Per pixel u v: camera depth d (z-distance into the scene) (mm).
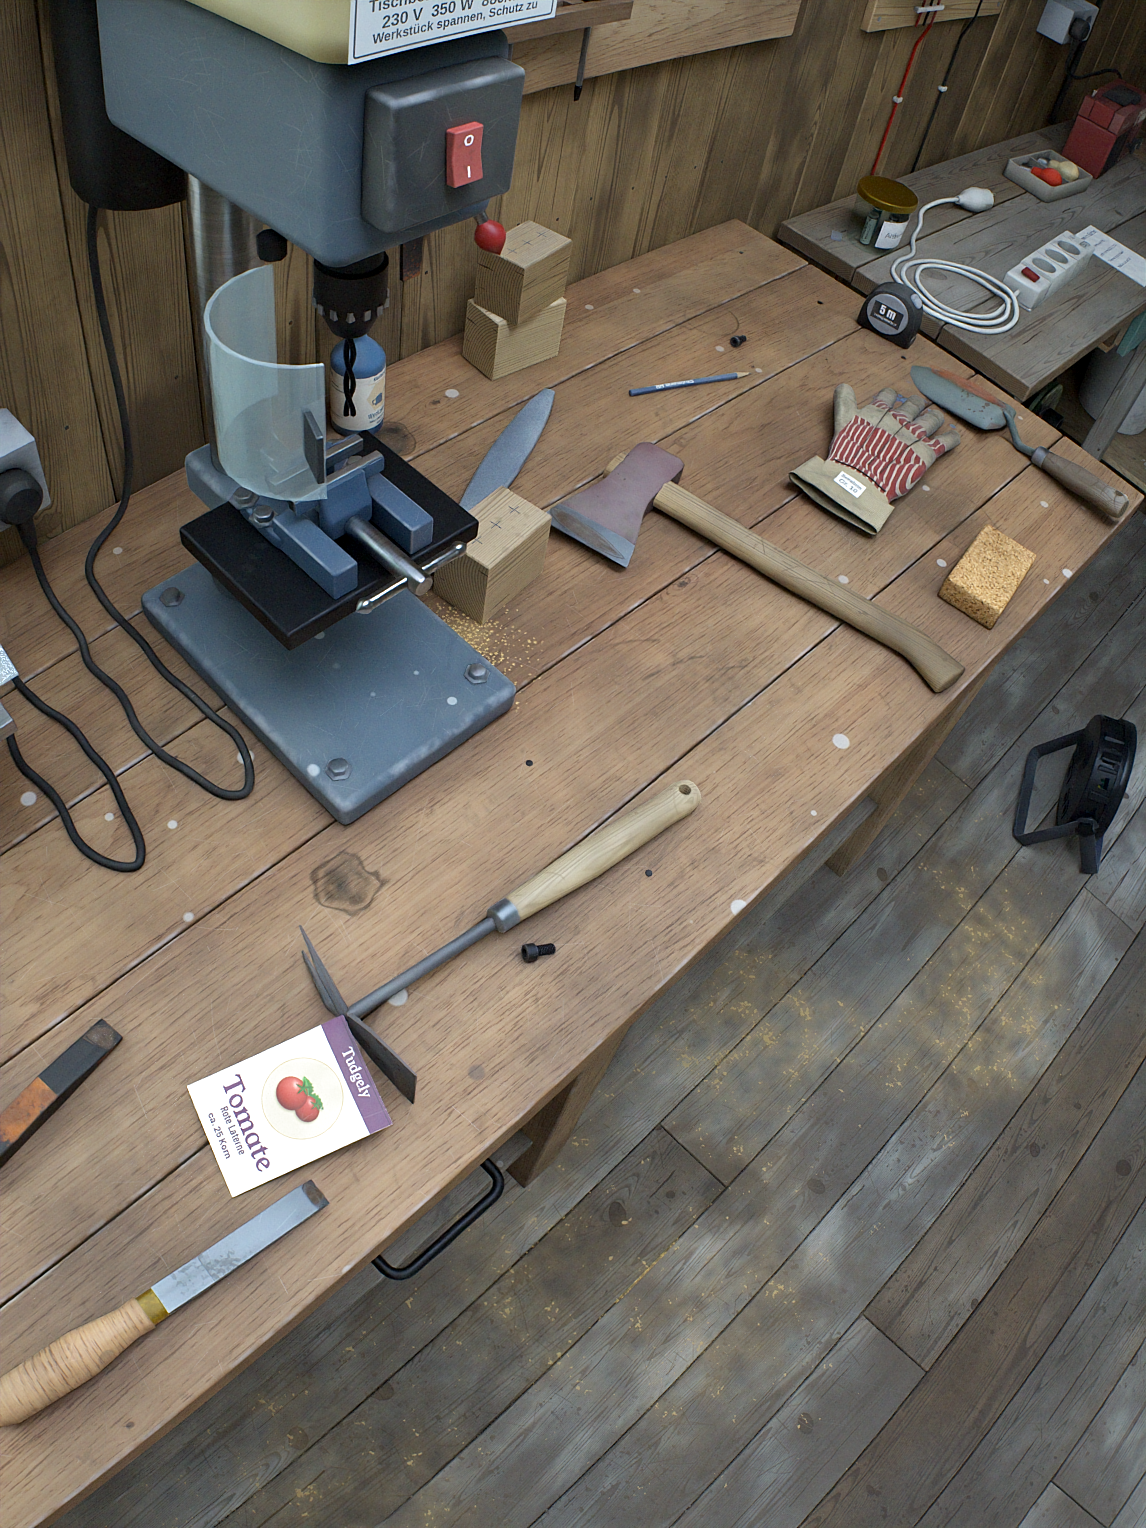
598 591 1010
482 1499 1317
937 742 1584
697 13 1046
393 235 522
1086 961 1897
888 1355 1488
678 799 871
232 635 889
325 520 740
